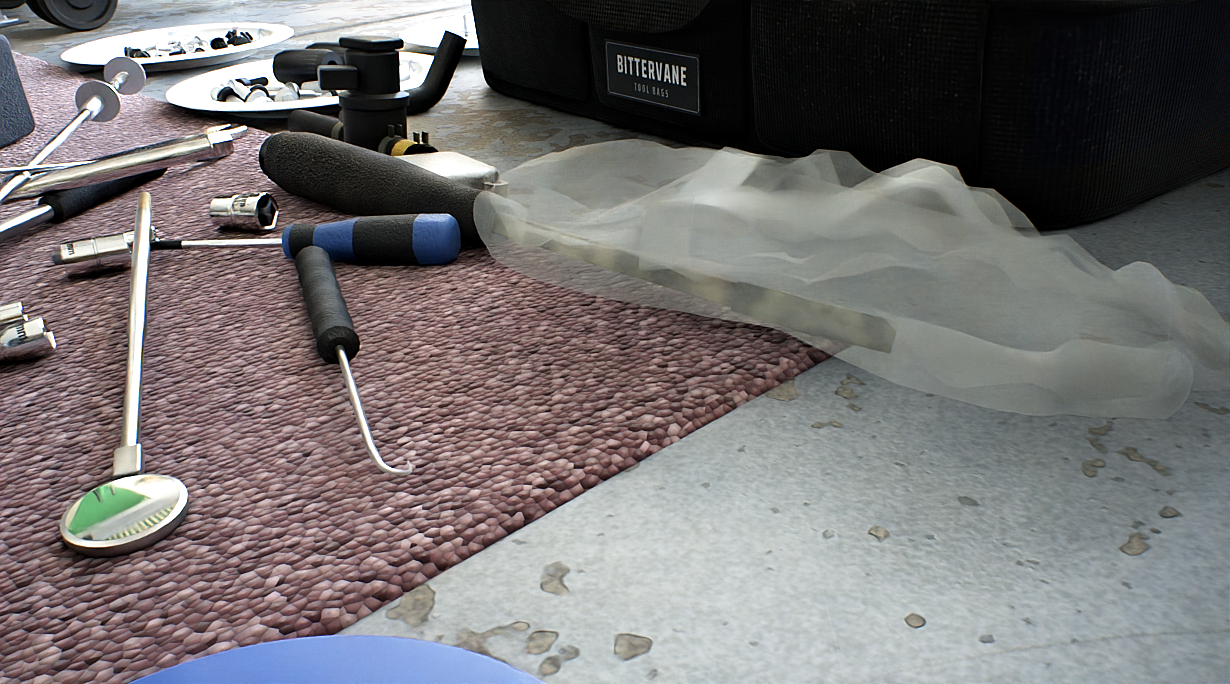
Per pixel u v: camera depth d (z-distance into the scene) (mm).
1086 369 363
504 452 325
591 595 269
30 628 262
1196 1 467
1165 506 289
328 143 551
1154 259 448
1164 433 323
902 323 405
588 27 688
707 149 645
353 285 459
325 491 311
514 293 441
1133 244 465
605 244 436
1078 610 254
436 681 123
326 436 340
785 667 242
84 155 698
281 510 303
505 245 494
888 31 482
